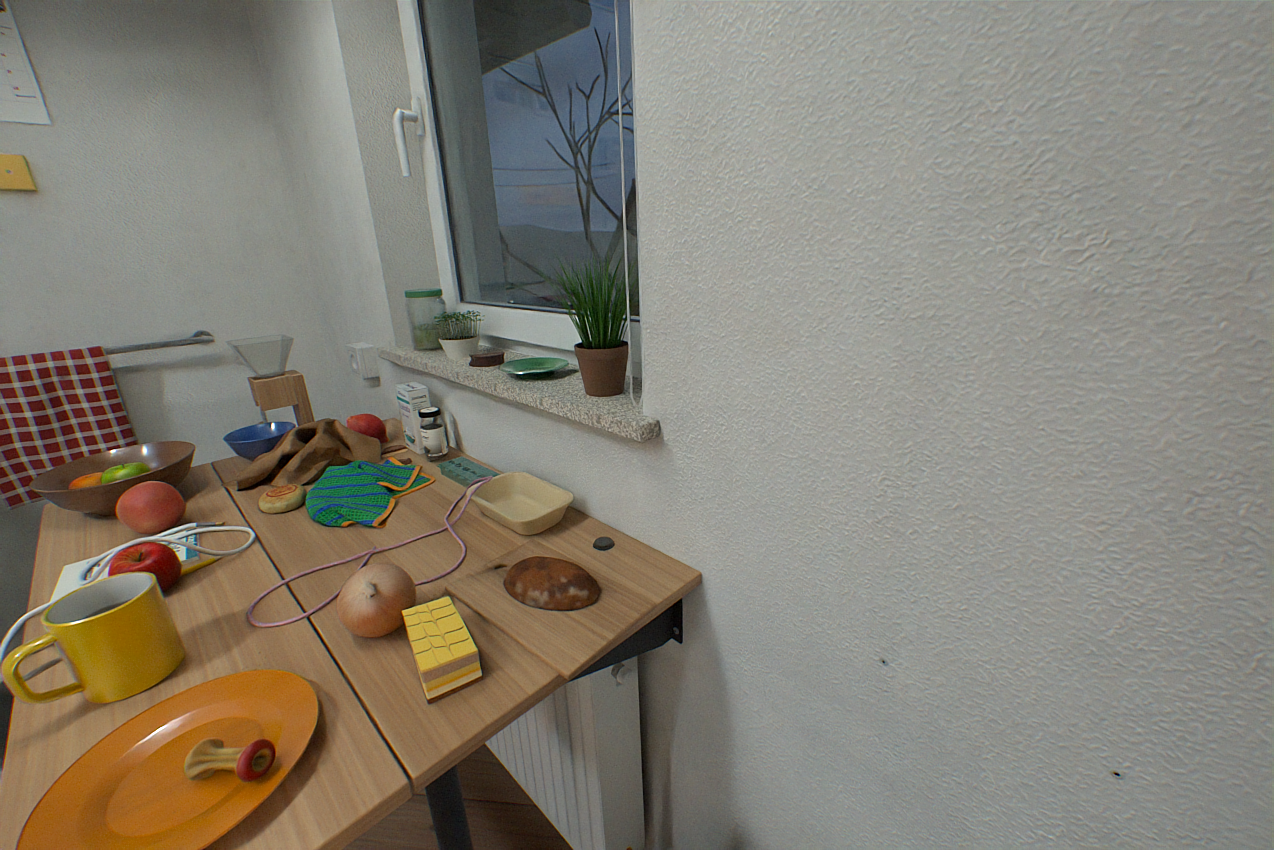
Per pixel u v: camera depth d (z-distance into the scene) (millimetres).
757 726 681
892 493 474
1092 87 319
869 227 429
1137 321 332
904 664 509
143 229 1289
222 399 1471
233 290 1437
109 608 548
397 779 424
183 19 1262
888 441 464
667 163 553
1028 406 384
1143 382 338
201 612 634
